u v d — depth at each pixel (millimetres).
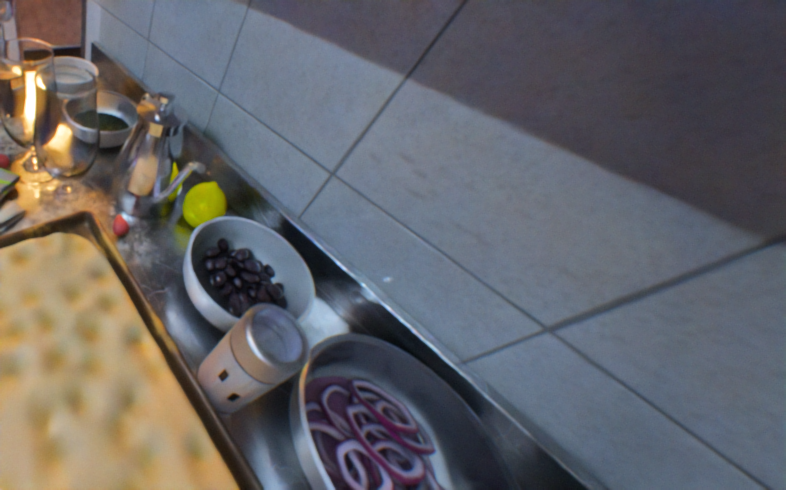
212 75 489
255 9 398
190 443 266
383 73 304
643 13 188
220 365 266
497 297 278
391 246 339
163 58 579
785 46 159
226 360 255
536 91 229
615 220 216
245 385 246
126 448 257
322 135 370
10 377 285
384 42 297
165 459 254
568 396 258
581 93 214
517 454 279
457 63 260
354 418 301
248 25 413
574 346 247
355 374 328
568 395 257
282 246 391
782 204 170
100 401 274
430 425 295
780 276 175
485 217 270
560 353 255
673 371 213
